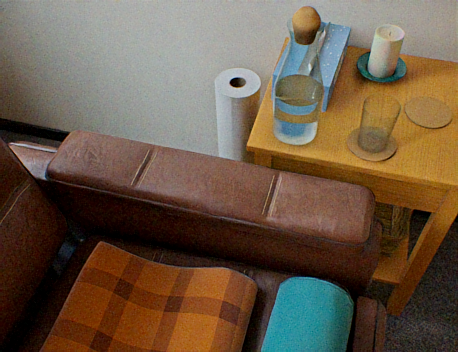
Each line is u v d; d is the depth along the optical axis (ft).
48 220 3.217
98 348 2.788
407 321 4.592
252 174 3.108
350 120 3.450
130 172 3.129
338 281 3.304
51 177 3.169
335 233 2.850
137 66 4.833
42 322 3.124
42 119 5.880
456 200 3.259
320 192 3.006
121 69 4.920
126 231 3.552
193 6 4.150
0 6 4.711
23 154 3.458
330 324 2.729
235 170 3.115
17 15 4.741
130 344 2.844
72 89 5.337
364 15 3.810
